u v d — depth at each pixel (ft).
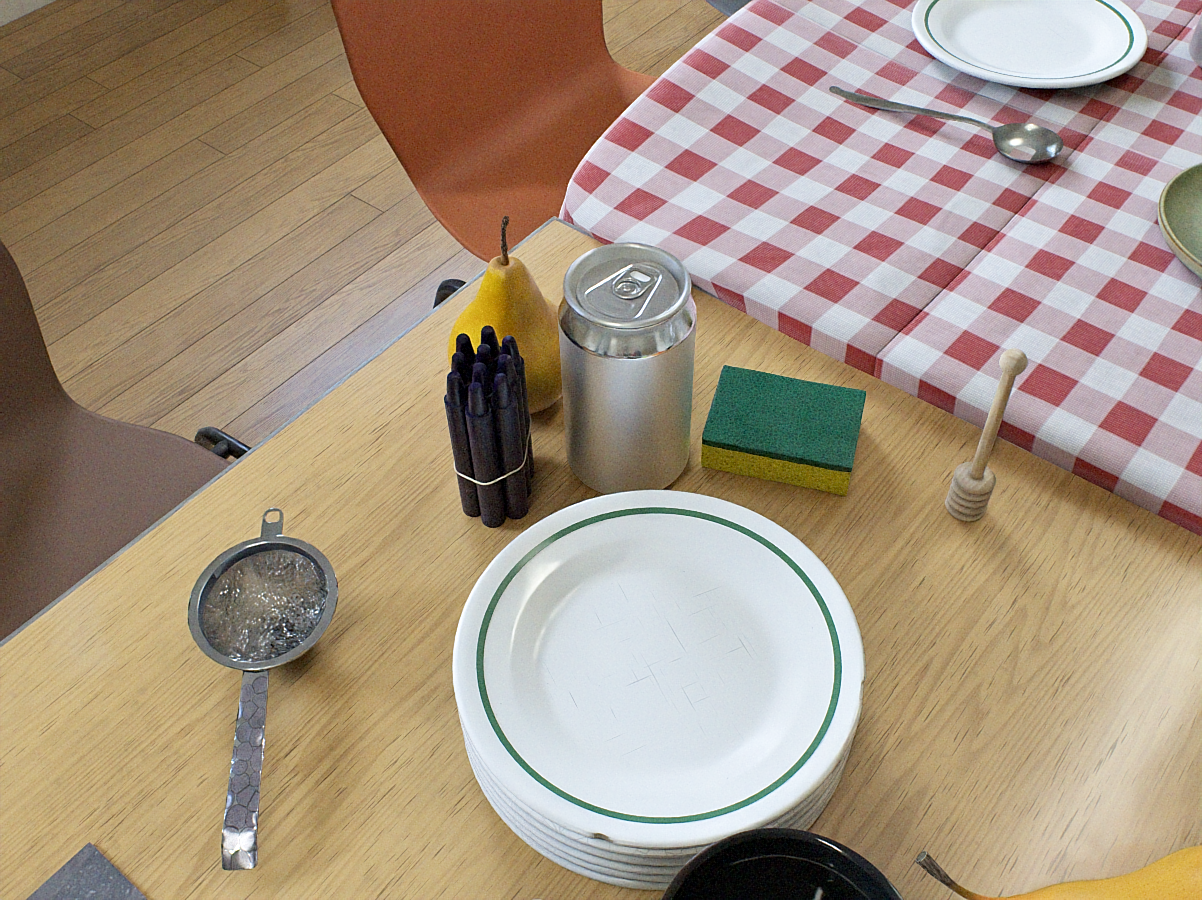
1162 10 3.089
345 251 6.244
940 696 1.785
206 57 7.565
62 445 3.427
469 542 1.996
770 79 2.862
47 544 3.199
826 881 1.371
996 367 2.175
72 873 1.625
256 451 2.142
